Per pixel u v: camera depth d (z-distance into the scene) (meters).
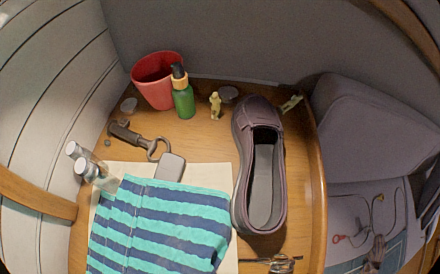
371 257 0.294
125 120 0.303
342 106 0.248
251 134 0.232
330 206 0.477
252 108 0.270
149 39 0.281
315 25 0.212
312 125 0.285
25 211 0.081
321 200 0.207
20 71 0.078
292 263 0.141
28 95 0.105
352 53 0.230
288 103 0.325
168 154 0.256
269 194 0.206
